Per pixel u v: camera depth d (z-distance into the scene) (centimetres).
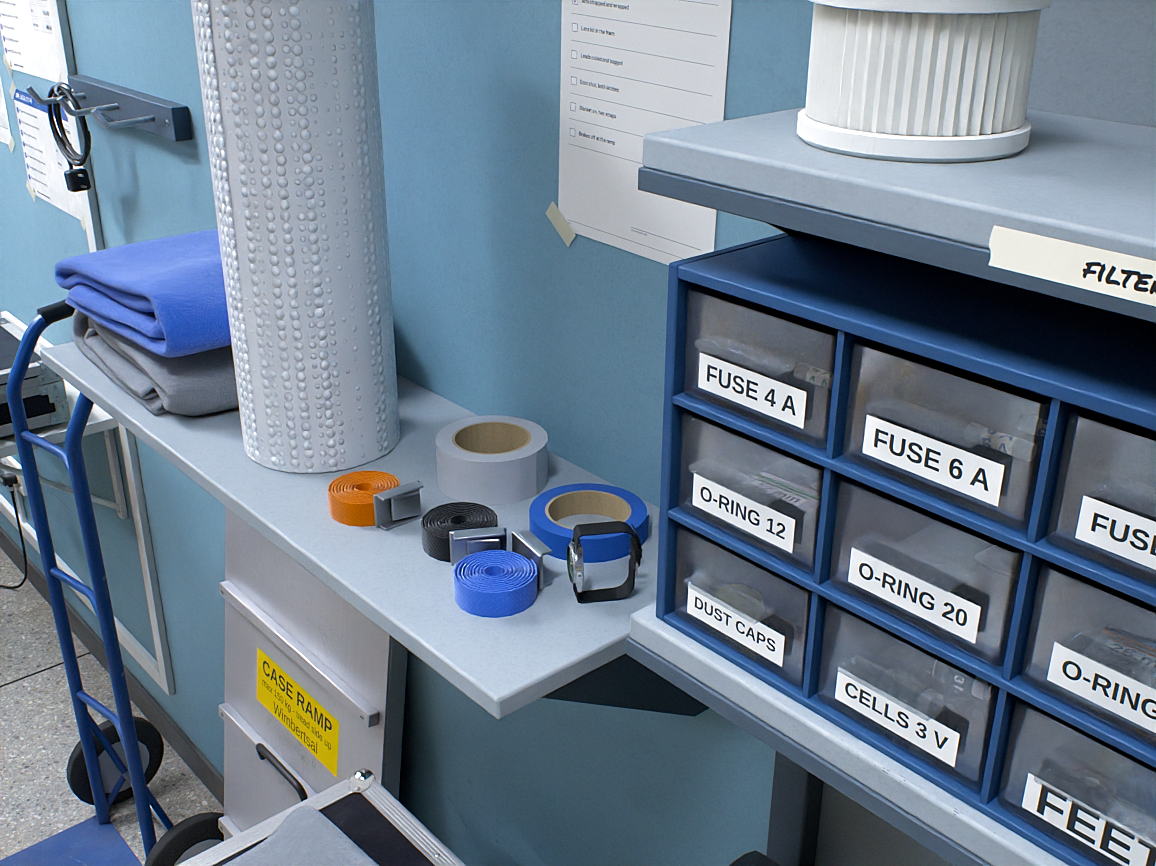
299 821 154.3
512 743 156.5
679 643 78.4
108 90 194.2
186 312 134.3
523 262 127.2
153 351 136.7
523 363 132.1
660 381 115.8
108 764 250.2
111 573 277.2
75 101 197.0
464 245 134.6
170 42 178.2
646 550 113.0
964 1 58.0
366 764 178.4
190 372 139.4
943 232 55.3
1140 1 69.8
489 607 102.1
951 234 55.0
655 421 117.9
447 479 122.1
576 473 127.6
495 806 164.7
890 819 67.6
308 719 190.6
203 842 224.6
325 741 187.3
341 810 161.3
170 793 259.7
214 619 231.7
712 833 128.8
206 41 111.7
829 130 63.2
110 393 147.1
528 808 157.8
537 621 102.0
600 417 124.3
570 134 116.0
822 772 70.8
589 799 145.8
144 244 154.6
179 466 131.8
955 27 59.1
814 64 64.6
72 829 248.7
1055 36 74.1
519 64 119.1
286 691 195.1
